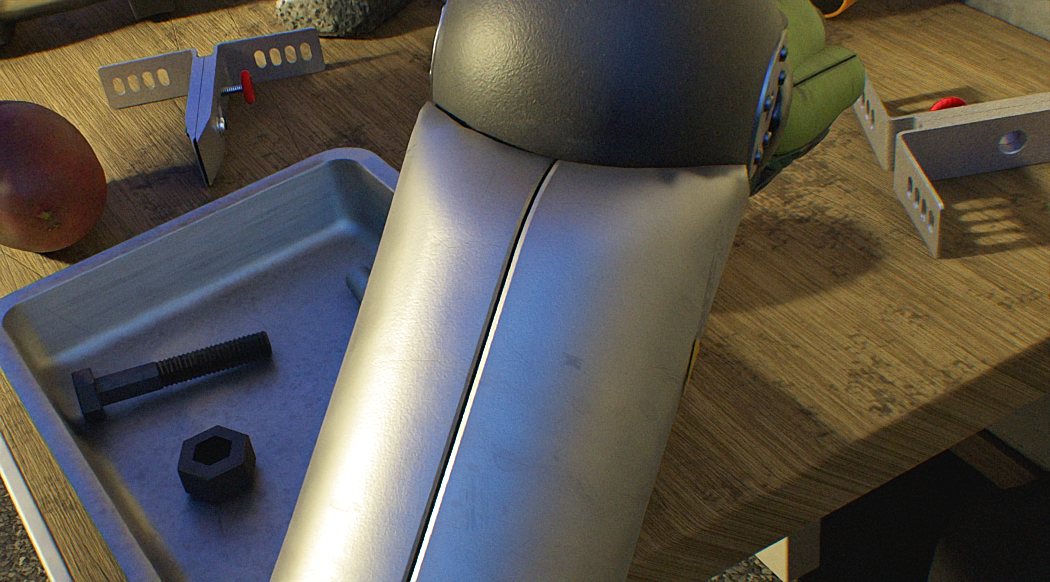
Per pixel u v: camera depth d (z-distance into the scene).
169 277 0.621
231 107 0.759
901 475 1.182
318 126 0.728
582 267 0.266
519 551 0.255
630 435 0.268
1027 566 0.913
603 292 0.266
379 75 0.756
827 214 0.597
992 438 0.928
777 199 0.611
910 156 0.573
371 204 0.629
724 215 0.284
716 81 0.279
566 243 0.267
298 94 0.756
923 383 0.514
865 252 0.574
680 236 0.275
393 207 0.294
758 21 0.285
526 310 0.264
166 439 0.562
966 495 1.244
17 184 0.632
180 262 0.620
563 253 0.266
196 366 0.576
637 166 0.283
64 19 0.881
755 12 0.285
